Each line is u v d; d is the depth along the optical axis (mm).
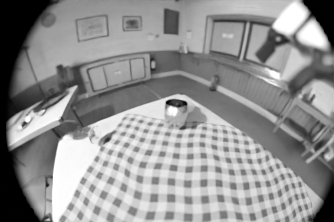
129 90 2419
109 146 318
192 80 3153
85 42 1448
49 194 445
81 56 1561
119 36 1865
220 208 186
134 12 1672
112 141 336
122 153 302
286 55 1013
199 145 348
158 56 2832
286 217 115
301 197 138
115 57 2115
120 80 2375
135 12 1684
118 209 171
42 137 975
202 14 1916
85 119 1479
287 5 523
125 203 187
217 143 356
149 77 2862
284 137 1304
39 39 655
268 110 1693
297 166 824
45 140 951
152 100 2037
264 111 1768
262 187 211
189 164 291
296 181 187
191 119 460
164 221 165
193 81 3079
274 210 146
